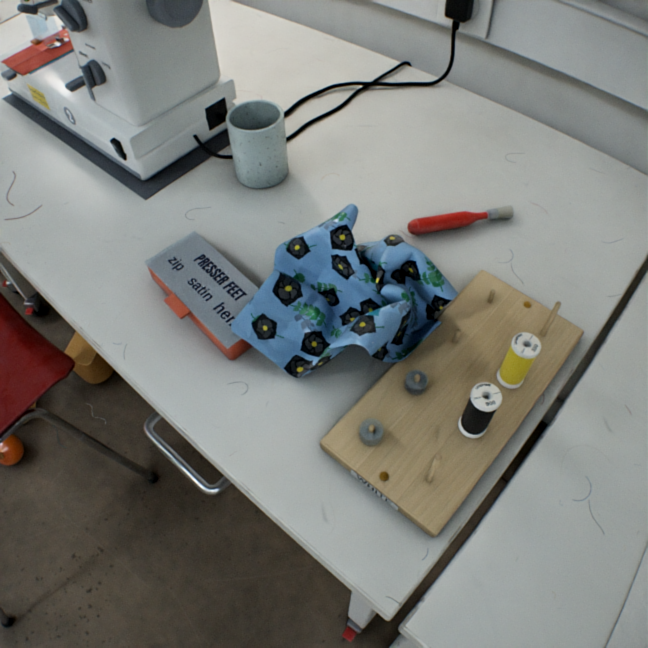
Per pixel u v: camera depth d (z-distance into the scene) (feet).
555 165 2.244
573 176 2.202
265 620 3.438
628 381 1.641
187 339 1.784
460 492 1.421
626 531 1.377
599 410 1.589
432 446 1.499
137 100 1.965
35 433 4.251
